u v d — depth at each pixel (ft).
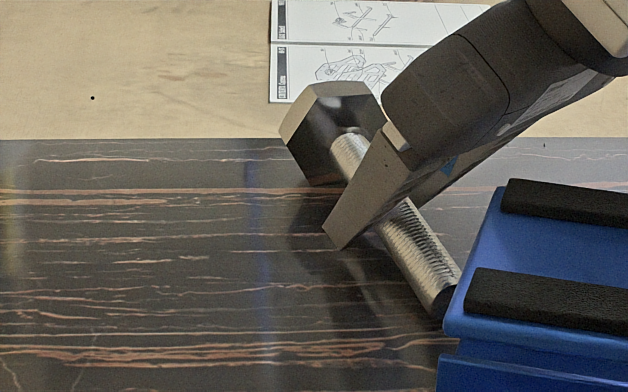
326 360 1.325
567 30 1.256
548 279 0.952
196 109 2.065
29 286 1.457
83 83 2.177
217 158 1.853
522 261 1.010
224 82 2.202
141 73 2.238
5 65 2.264
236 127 1.990
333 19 2.584
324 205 1.704
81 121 1.996
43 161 1.822
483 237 1.051
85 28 2.506
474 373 1.189
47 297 1.433
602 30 1.013
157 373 1.288
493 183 1.797
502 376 1.182
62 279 1.476
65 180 1.758
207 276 1.497
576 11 1.023
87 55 2.333
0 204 1.673
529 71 1.233
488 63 1.230
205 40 2.445
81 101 2.087
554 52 1.261
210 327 1.382
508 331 0.911
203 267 1.519
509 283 0.944
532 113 1.320
